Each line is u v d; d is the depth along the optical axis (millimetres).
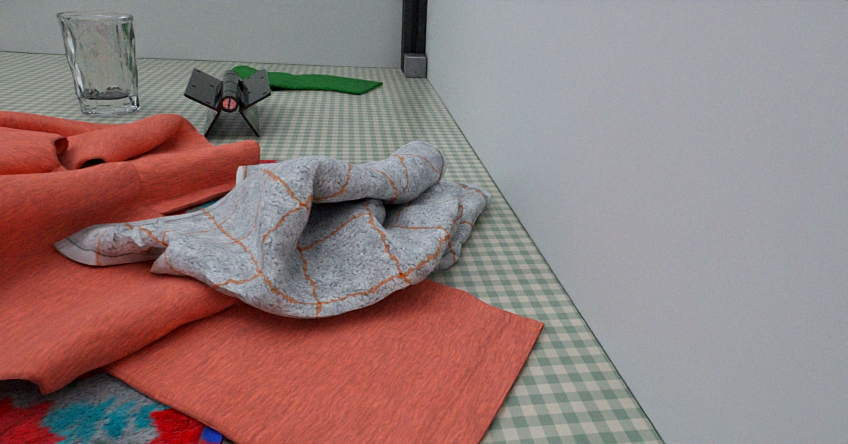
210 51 964
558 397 267
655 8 253
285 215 302
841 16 161
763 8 189
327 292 306
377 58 1014
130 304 269
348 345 287
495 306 333
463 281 356
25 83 745
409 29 966
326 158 332
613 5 291
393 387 261
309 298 298
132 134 474
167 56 956
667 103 242
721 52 209
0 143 403
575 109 337
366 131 647
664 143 244
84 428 233
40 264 335
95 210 371
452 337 297
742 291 198
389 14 991
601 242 303
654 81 252
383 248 317
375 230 326
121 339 257
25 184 325
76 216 360
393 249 316
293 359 274
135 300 273
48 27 913
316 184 327
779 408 183
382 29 998
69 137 473
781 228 180
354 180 341
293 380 261
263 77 660
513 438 243
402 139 627
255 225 336
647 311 258
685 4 231
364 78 924
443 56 798
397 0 985
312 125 655
